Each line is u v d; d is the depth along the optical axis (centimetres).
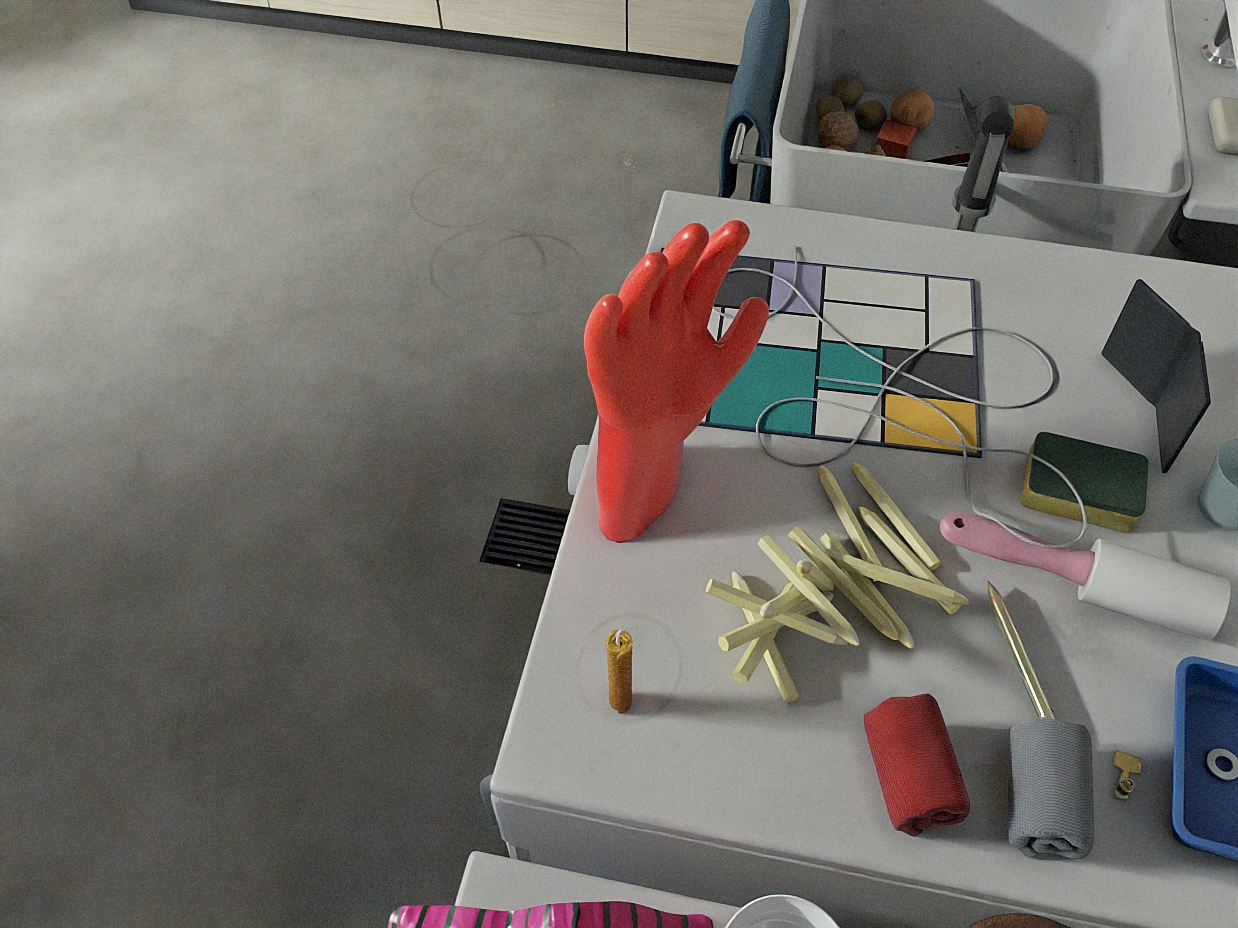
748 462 102.5
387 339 235.3
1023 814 79.2
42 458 217.3
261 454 217.8
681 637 92.1
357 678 190.0
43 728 184.9
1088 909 79.5
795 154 138.0
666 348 85.7
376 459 217.0
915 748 80.8
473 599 198.9
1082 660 90.8
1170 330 100.7
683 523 98.6
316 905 168.3
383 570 202.4
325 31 299.5
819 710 88.3
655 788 84.7
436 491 212.5
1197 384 96.3
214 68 291.0
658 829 84.1
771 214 122.1
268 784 179.2
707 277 82.9
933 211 140.8
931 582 93.7
